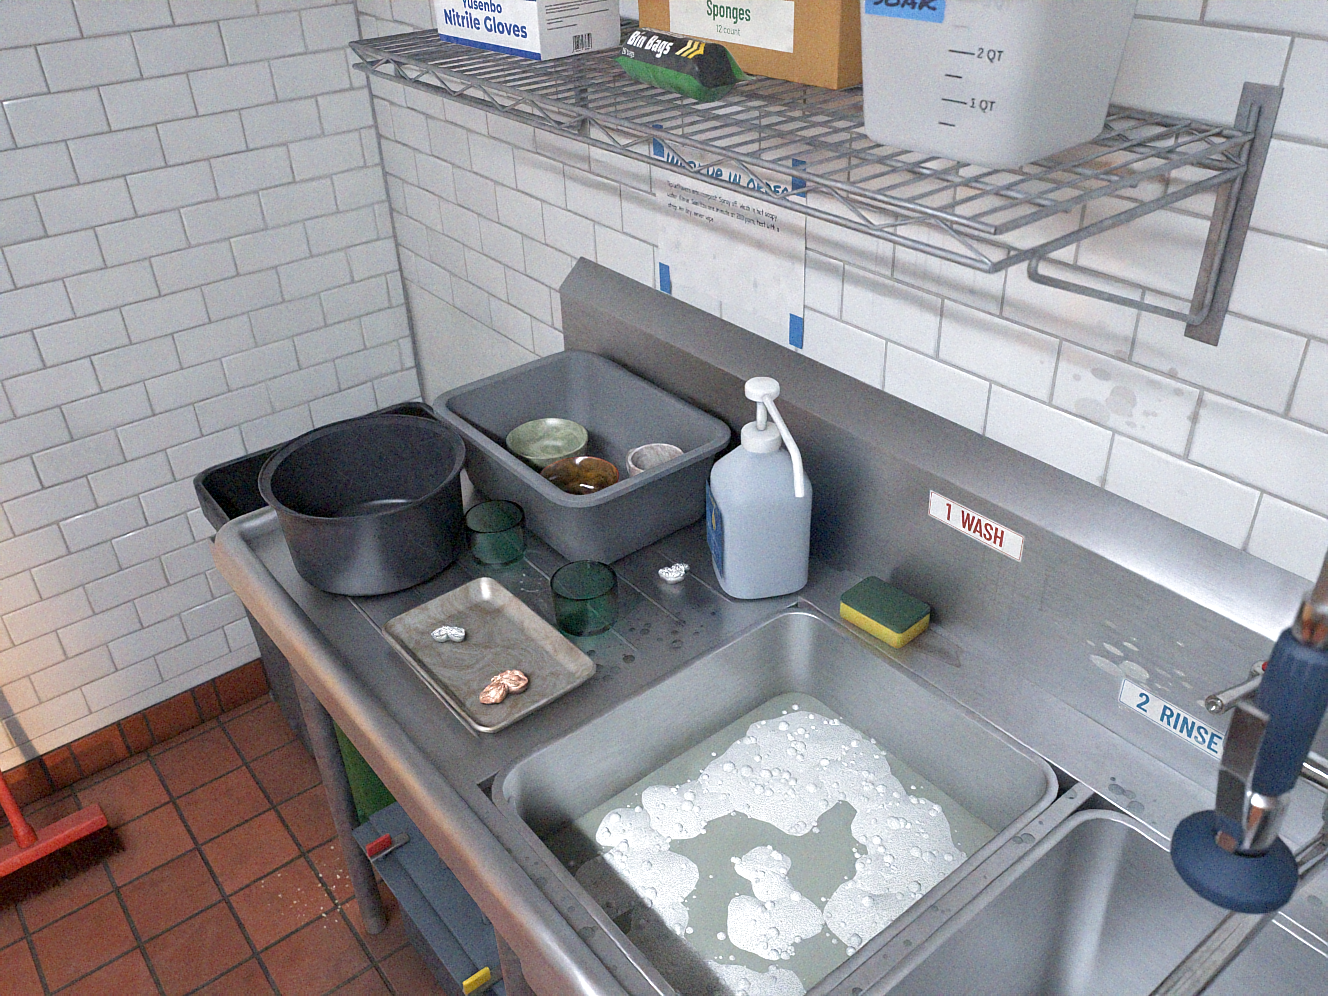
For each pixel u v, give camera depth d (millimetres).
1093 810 1090
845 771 1314
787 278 1400
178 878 2147
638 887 1178
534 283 1934
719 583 1431
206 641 2439
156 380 2136
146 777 2377
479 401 1659
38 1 1771
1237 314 962
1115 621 1124
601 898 1174
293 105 2090
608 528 1436
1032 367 1154
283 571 1498
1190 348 1006
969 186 817
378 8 2024
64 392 2038
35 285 1937
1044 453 1181
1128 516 1108
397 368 2466
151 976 1966
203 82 1974
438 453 1555
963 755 1236
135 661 2349
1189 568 1055
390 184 2262
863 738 1367
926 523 1292
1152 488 1091
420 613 1383
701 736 1365
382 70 2102
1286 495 984
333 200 2215
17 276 1911
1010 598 1229
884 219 1241
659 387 1624
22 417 2011
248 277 2168
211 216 2077
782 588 1404
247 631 2495
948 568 1290
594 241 1734
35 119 1834
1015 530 1186
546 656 1328
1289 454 968
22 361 1972
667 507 1494
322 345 2327
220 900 2100
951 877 1028
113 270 2006
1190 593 1046
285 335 2266
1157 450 1073
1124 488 1117
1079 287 814
